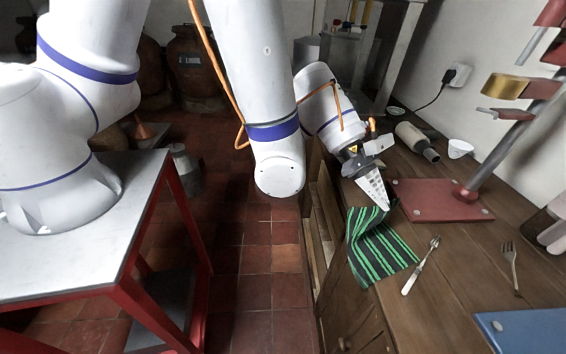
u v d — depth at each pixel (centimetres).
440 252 48.8
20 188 37.0
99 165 48.3
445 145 89.2
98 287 36.7
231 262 132.4
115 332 101.9
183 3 285.9
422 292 41.6
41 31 37.1
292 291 121.0
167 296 93.0
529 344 34.7
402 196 60.9
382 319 39.3
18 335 47.1
